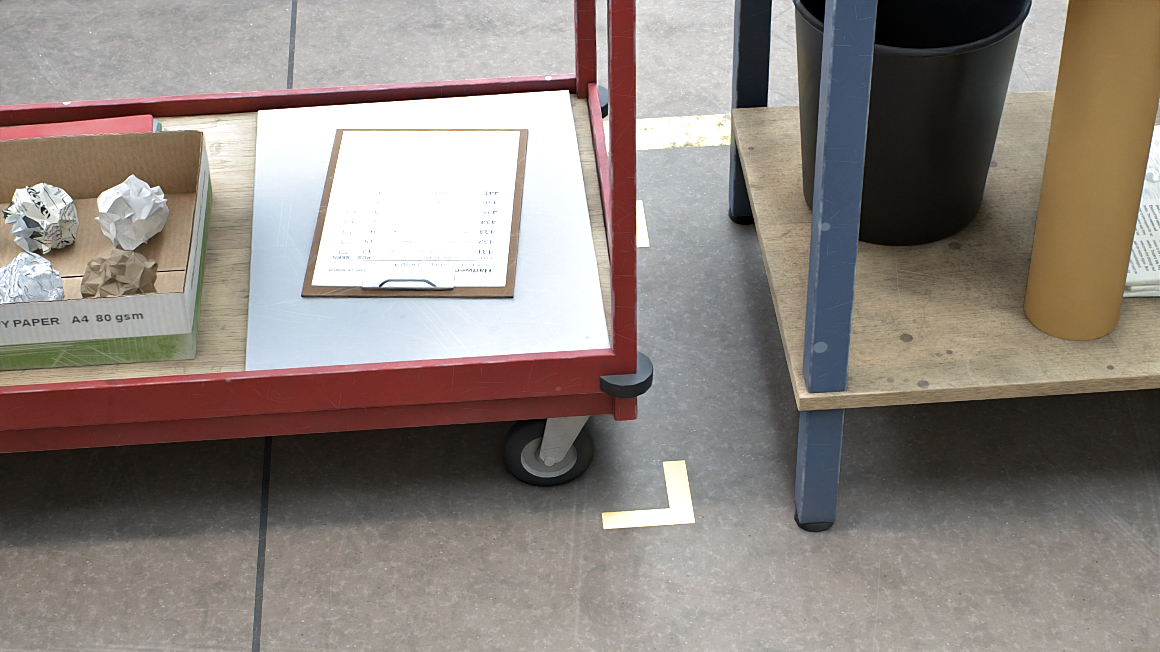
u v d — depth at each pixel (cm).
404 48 305.7
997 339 221.3
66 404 215.8
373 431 241.7
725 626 217.5
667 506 231.4
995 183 243.0
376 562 225.5
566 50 304.5
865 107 193.4
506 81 257.6
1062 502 230.8
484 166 244.9
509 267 230.3
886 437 239.4
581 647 215.7
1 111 254.7
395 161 246.0
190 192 243.6
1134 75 200.2
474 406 221.8
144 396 215.9
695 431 240.7
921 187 228.0
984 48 217.2
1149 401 243.3
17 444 220.3
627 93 197.0
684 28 308.6
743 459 237.0
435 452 238.8
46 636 218.1
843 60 190.0
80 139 238.2
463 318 224.2
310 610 220.3
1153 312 224.3
